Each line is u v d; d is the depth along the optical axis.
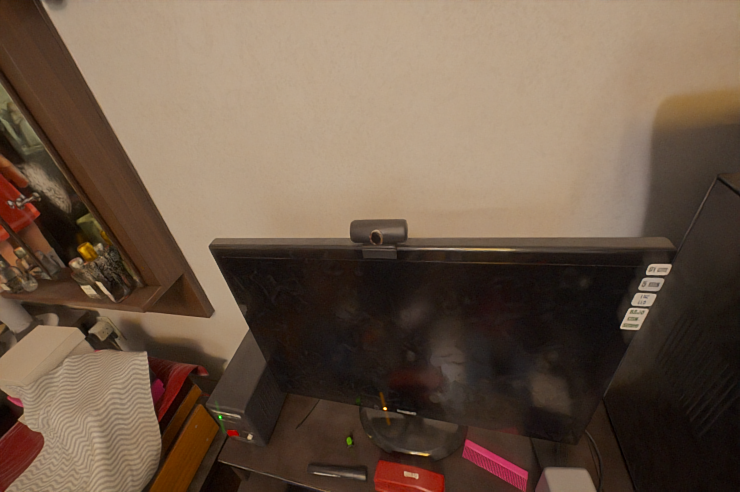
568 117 0.393
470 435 0.564
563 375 0.385
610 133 0.390
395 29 0.389
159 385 0.770
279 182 0.568
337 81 0.442
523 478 0.501
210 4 0.430
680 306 0.375
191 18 0.447
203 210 0.662
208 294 0.839
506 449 0.536
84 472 0.638
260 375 0.591
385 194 0.524
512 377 0.412
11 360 0.706
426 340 0.416
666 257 0.270
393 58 0.407
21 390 0.664
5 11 0.453
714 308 0.327
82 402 0.651
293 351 0.523
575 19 0.340
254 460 0.602
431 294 0.367
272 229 0.639
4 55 0.459
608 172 0.415
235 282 0.457
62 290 0.776
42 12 0.494
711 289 0.331
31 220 0.844
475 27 0.367
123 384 0.680
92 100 0.565
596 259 0.288
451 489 0.508
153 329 1.048
